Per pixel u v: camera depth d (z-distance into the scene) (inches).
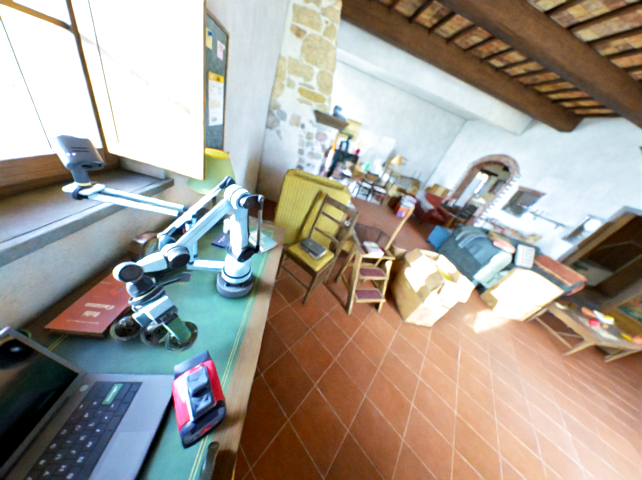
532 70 142.82
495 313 104.82
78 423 15.28
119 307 23.04
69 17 21.61
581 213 165.54
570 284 122.04
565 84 143.78
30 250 18.19
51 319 20.85
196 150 28.95
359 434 42.90
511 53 134.23
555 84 148.18
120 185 30.07
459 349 74.18
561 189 182.04
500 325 96.60
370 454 40.60
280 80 104.19
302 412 43.11
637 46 95.37
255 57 67.51
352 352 59.24
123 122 27.31
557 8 91.33
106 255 28.05
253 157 102.37
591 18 90.84
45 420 14.68
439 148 338.81
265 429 38.91
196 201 51.60
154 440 16.23
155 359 20.87
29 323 20.46
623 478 51.82
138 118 26.98
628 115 126.90
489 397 60.62
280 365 49.85
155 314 16.83
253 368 23.12
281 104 106.74
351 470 37.73
